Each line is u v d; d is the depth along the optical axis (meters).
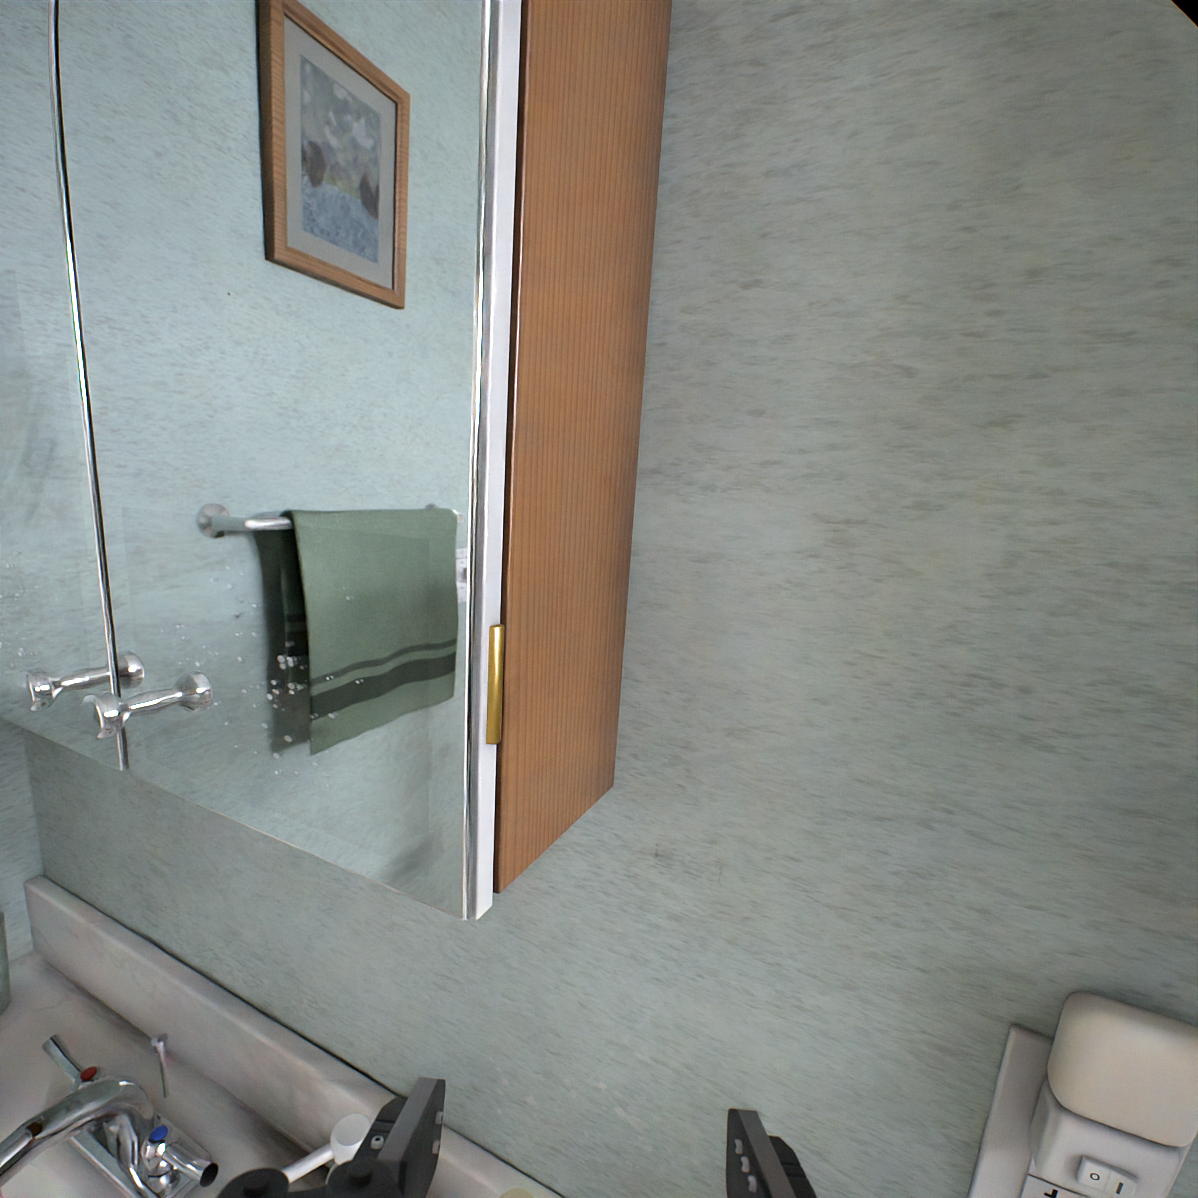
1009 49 0.227
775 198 0.269
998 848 0.272
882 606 0.277
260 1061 0.539
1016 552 0.252
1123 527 0.235
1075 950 0.265
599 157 0.237
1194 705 0.234
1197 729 0.235
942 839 0.282
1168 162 0.213
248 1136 0.538
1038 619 0.252
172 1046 0.609
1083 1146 0.248
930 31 0.236
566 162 0.217
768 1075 0.342
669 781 0.339
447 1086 0.465
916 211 0.248
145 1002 0.620
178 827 0.576
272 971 0.546
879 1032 0.310
